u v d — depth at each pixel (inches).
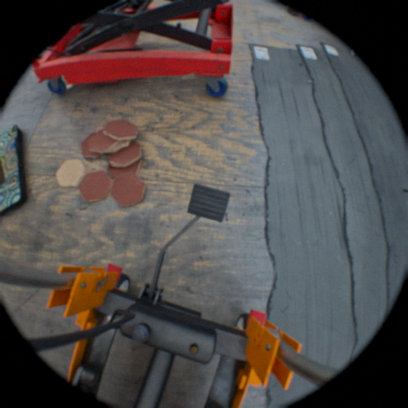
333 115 32.21
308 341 21.35
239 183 28.20
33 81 37.16
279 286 23.57
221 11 30.29
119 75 29.32
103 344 15.76
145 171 28.93
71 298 11.36
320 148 30.01
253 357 12.69
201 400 19.48
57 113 33.17
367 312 21.93
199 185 16.22
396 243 24.63
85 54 28.31
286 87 34.43
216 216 16.31
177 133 31.08
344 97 33.85
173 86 34.58
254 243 25.44
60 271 11.78
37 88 36.08
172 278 24.12
